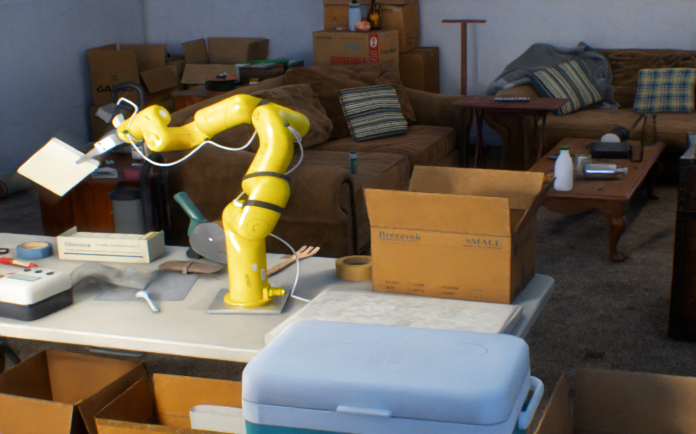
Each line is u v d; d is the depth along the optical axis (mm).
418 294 3037
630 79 7243
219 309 2946
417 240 2984
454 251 2959
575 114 7105
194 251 3410
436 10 7933
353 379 1512
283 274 3255
